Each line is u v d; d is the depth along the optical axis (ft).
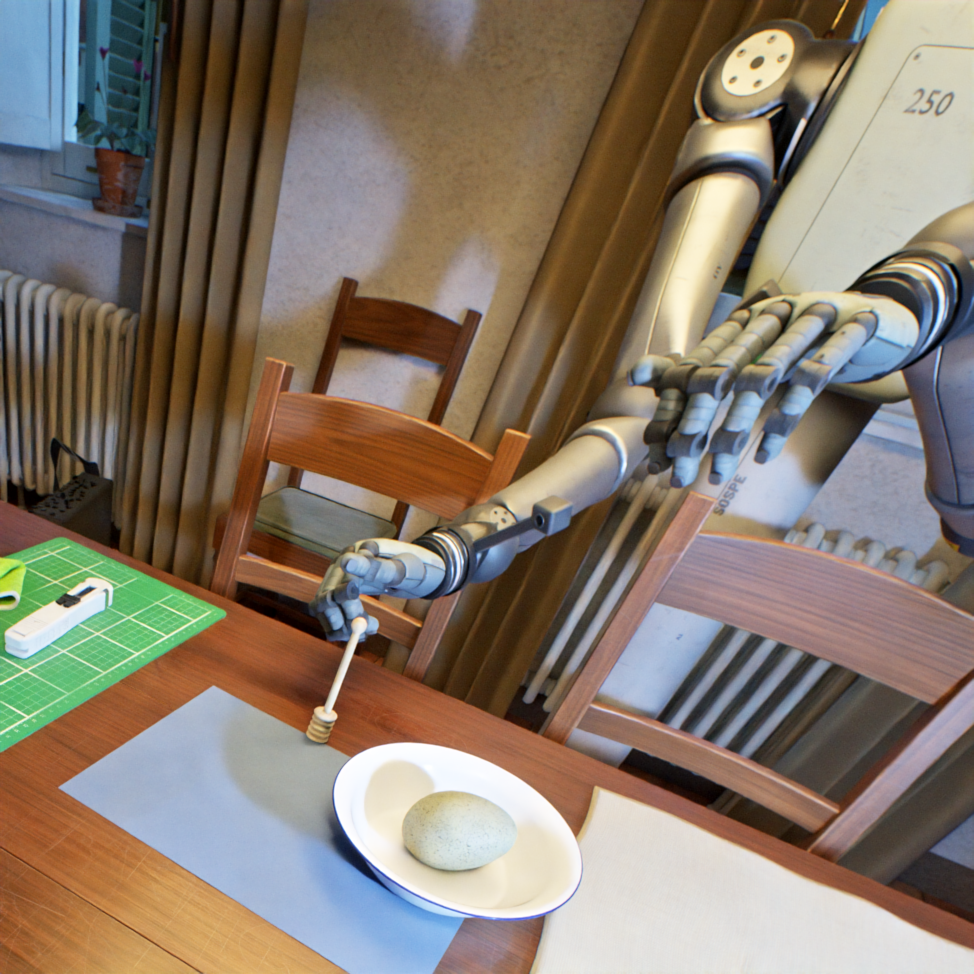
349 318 6.100
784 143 2.561
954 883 6.151
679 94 4.028
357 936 1.559
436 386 6.183
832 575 2.569
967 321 1.406
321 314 6.349
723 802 6.587
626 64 4.093
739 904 1.824
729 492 3.114
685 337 2.614
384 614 3.481
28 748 1.843
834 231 2.500
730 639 5.658
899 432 4.821
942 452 1.815
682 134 4.248
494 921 1.659
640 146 4.394
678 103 4.068
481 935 1.621
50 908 1.487
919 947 1.810
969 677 2.447
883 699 5.062
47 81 7.071
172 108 5.478
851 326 1.231
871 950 1.780
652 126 4.339
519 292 5.554
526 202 5.258
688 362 1.355
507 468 2.926
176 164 5.467
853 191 2.434
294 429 3.281
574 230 4.555
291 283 6.342
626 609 2.865
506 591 6.044
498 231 5.426
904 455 4.943
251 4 4.770
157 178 5.734
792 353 1.251
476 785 1.862
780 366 1.252
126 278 7.077
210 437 6.840
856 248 2.480
